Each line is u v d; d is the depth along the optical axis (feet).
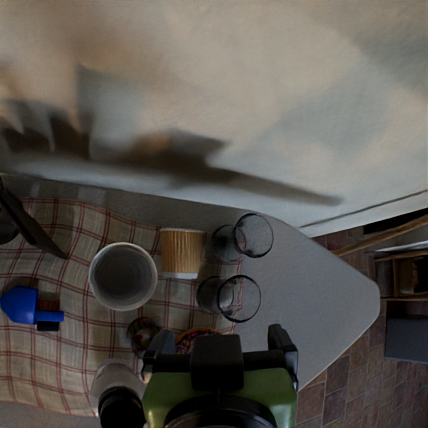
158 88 0.878
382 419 5.072
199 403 0.374
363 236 6.166
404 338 5.179
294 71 0.768
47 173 1.632
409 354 4.881
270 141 1.223
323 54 0.680
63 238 1.039
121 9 0.549
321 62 0.713
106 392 0.668
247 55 0.719
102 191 1.169
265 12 0.562
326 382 4.647
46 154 1.355
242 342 1.245
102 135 1.186
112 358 0.968
